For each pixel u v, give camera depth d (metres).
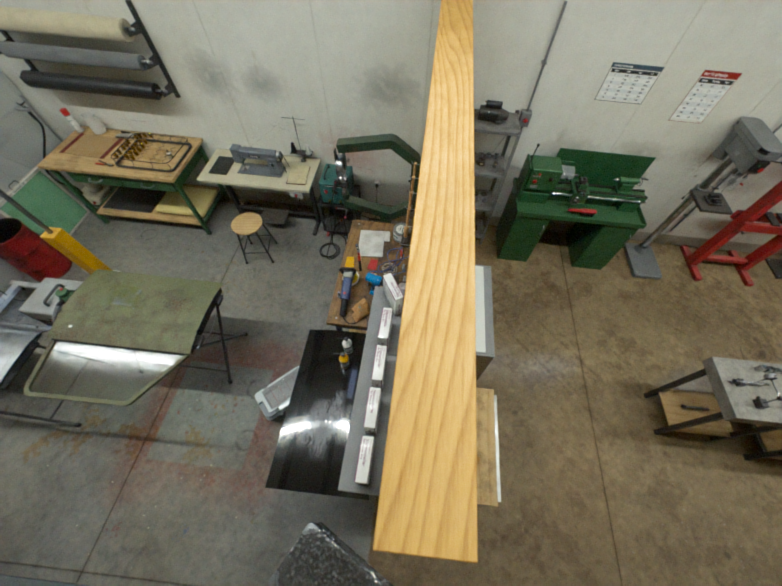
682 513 2.746
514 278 3.932
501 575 2.484
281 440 2.085
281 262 3.905
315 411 2.155
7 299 3.353
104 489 2.657
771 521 2.744
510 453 2.928
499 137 3.336
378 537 0.501
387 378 1.578
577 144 3.315
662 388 3.032
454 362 0.652
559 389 3.250
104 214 3.953
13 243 3.202
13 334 2.447
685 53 2.601
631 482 2.850
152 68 3.110
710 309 3.823
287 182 3.502
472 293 0.739
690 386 3.326
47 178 3.707
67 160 3.399
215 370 3.081
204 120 3.508
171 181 3.332
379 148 2.837
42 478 2.677
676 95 2.856
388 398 1.529
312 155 3.738
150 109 3.464
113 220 4.129
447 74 1.251
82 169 3.339
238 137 3.639
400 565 2.488
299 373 2.316
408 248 2.935
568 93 2.929
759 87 2.744
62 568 2.396
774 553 2.630
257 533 2.552
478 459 2.014
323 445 2.048
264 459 2.819
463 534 0.507
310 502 2.672
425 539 0.502
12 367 2.342
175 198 4.014
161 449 2.824
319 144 3.611
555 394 3.223
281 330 3.449
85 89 3.118
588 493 2.792
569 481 2.833
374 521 2.624
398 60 2.845
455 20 1.516
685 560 2.581
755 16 2.377
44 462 2.736
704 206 3.174
